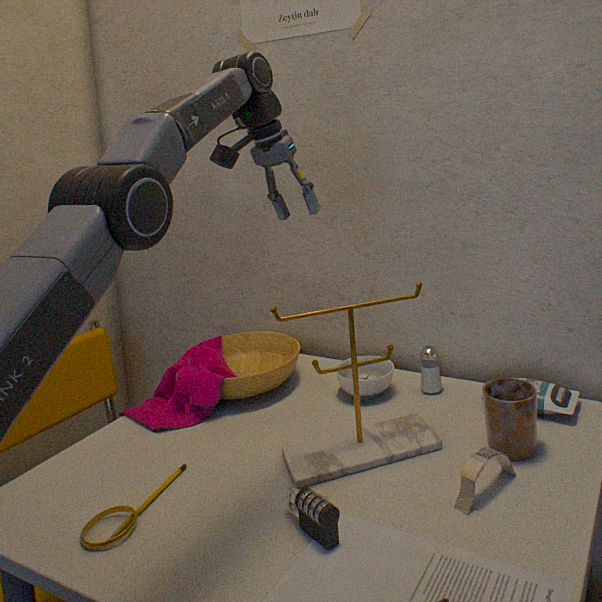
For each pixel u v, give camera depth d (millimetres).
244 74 718
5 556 720
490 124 1066
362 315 1233
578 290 1026
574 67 991
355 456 863
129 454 928
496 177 1071
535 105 1026
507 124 1052
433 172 1127
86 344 1307
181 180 1430
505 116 1052
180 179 1431
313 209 802
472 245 1106
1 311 410
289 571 667
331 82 1209
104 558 705
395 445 885
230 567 678
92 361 1313
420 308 1170
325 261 1262
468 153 1091
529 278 1063
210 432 981
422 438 900
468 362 1134
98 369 1323
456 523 729
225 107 669
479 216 1094
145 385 1568
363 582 645
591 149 992
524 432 844
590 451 864
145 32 1434
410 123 1138
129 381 1596
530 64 1023
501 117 1056
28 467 1356
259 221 1333
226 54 1327
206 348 1180
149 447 945
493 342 1107
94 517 766
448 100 1098
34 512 799
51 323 430
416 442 890
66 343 442
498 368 1108
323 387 1121
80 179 510
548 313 1054
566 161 1012
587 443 884
